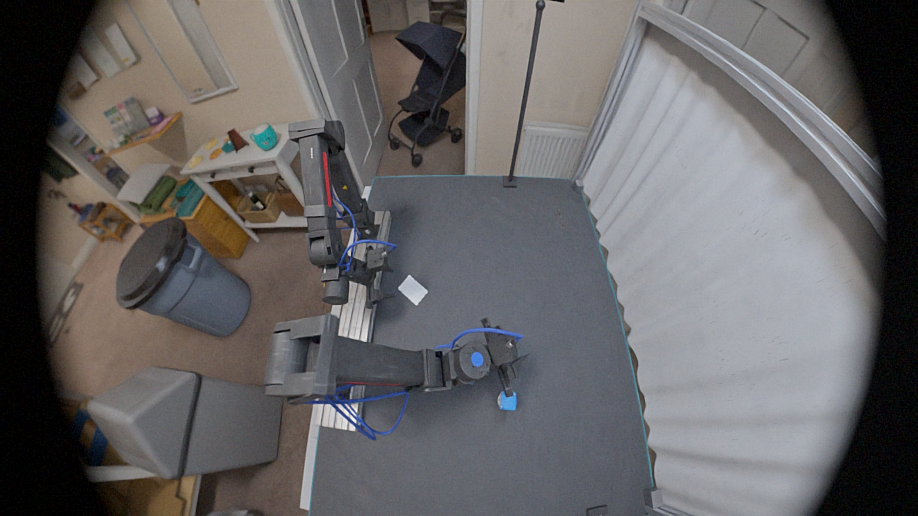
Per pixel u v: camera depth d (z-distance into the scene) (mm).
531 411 577
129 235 1795
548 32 907
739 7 548
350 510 445
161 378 571
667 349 512
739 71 258
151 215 1235
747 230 306
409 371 363
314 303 1484
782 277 243
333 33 1193
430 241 851
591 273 785
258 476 933
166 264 831
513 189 984
